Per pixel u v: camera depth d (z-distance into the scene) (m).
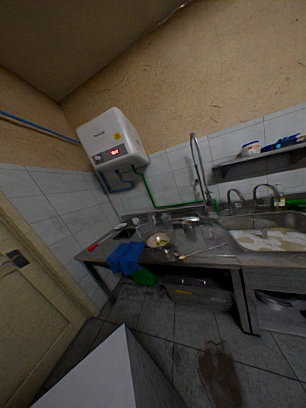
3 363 0.469
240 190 0.889
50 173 0.779
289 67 0.596
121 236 1.319
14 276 0.559
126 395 0.167
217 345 0.548
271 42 0.581
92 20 0.597
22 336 0.531
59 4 0.529
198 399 0.425
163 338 0.614
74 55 0.722
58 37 0.631
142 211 1.239
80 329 0.746
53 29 0.599
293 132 0.684
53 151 0.847
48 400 0.178
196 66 0.689
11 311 0.523
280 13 0.542
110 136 0.663
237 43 0.612
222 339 0.564
